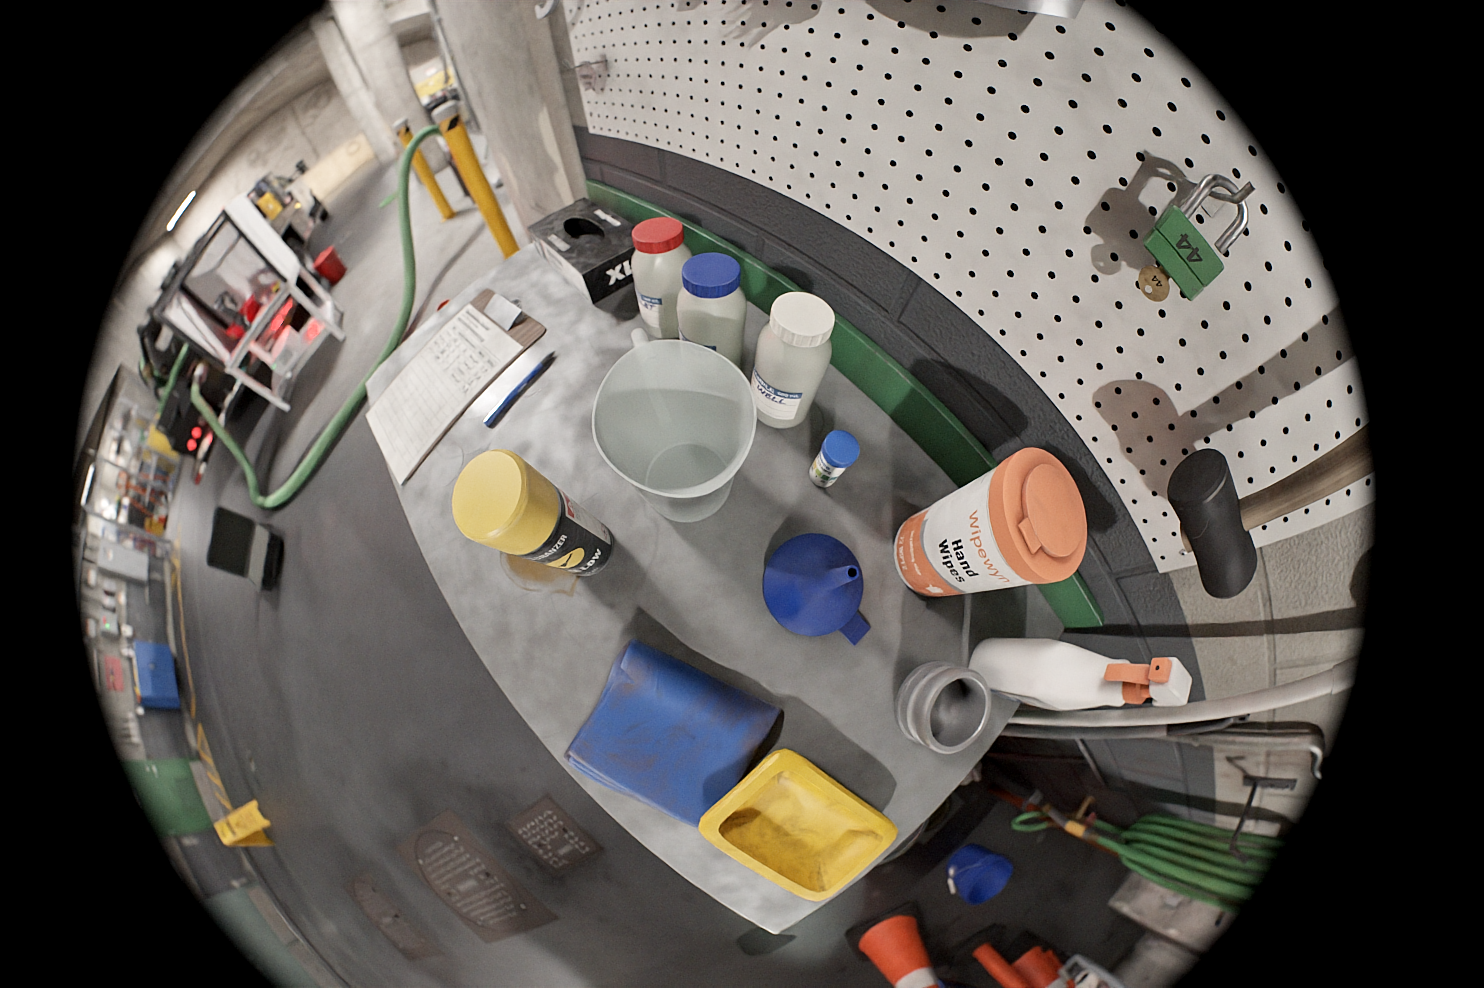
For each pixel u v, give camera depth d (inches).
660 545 15.85
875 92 5.45
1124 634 11.16
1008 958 22.70
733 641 14.87
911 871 37.66
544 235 18.21
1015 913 30.51
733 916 36.17
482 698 45.12
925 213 8.19
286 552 49.19
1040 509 8.01
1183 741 6.77
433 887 32.64
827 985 29.29
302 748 36.91
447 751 42.19
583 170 19.73
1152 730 8.85
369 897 26.72
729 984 30.28
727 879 11.82
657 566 15.62
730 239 17.08
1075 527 7.89
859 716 14.01
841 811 12.36
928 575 13.17
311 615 46.05
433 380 18.09
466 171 39.29
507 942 30.41
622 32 6.43
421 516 16.02
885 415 17.63
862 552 15.85
